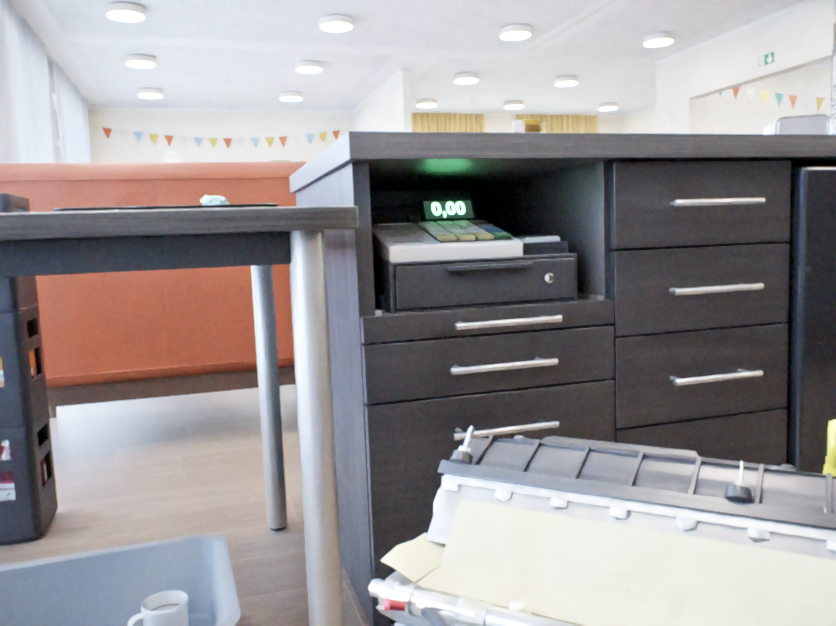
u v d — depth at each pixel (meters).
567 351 1.335
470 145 1.220
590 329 1.345
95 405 3.293
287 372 2.639
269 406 1.733
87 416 3.079
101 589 1.318
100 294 2.406
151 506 1.973
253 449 2.484
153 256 0.928
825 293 1.482
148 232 0.867
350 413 1.364
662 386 1.404
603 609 0.442
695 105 10.568
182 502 1.995
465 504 0.535
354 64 10.615
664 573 0.451
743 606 0.423
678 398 1.418
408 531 1.273
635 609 0.442
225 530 1.787
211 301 2.513
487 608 0.434
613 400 1.374
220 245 0.951
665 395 1.408
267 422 1.737
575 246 1.464
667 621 0.426
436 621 0.421
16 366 1.712
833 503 0.449
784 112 11.748
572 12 8.533
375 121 12.705
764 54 9.092
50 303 2.364
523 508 0.521
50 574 1.292
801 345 1.479
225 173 2.490
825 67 11.889
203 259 0.946
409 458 1.261
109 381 2.454
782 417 1.499
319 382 0.992
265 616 1.366
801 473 0.479
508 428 1.266
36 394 1.799
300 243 0.970
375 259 1.362
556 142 1.267
